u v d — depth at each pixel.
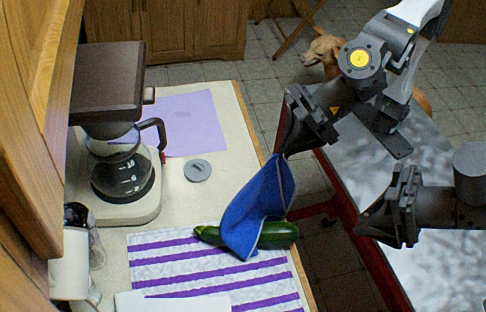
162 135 0.805
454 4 2.876
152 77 2.518
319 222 1.908
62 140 0.278
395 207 0.475
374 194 0.909
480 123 2.519
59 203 0.243
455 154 0.422
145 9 2.204
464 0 2.857
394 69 0.571
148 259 0.747
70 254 0.452
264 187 0.721
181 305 0.692
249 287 0.728
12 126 0.169
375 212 0.530
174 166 0.908
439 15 0.696
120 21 2.220
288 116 0.612
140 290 0.702
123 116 0.572
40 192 0.204
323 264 1.759
